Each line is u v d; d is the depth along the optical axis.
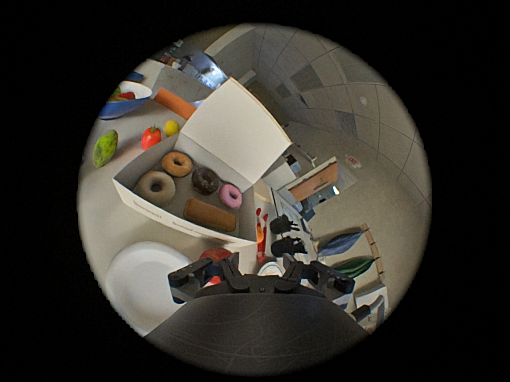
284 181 2.406
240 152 0.265
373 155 0.846
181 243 0.142
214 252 0.136
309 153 2.337
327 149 1.906
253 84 2.690
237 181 0.327
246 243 0.210
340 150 1.594
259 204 0.457
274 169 2.143
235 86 0.142
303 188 2.493
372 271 0.436
